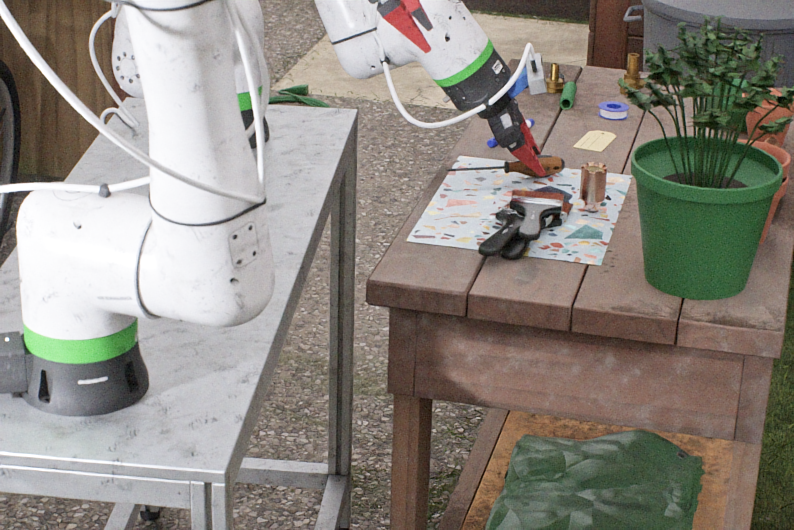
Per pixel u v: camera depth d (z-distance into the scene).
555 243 2.500
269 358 2.207
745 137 2.932
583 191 2.593
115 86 4.703
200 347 2.207
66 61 4.715
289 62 6.045
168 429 2.016
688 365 2.327
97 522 3.383
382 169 5.136
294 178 2.738
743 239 2.301
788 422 3.807
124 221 1.948
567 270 2.420
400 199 4.929
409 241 2.495
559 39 6.374
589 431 3.311
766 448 3.702
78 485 1.964
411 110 5.617
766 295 2.360
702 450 3.252
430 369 2.428
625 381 2.360
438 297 2.358
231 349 2.204
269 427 3.742
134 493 1.960
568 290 2.361
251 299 1.935
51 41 4.702
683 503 2.974
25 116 4.814
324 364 4.013
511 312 2.340
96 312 1.999
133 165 2.775
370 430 3.742
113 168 2.761
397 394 2.503
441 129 5.452
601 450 3.152
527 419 3.349
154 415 2.045
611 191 2.687
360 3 2.635
